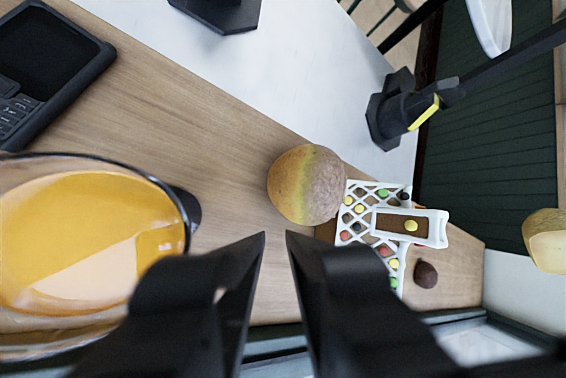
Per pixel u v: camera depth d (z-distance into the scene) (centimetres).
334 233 25.1
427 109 43.2
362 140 48.1
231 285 5.1
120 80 17.3
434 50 187.9
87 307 7.7
